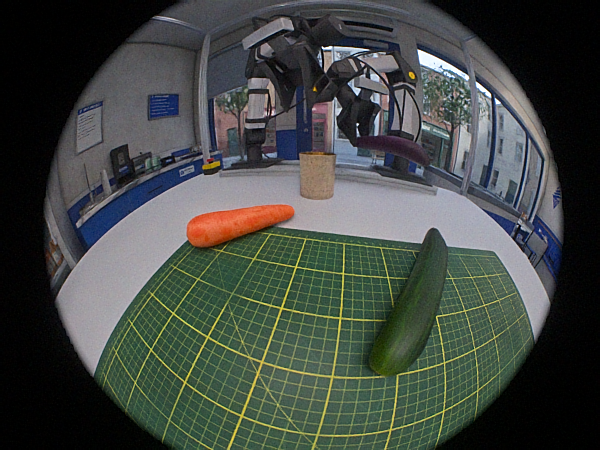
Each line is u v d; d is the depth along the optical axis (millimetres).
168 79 594
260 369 70
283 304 119
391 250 173
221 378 57
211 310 106
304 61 135
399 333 62
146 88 420
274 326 101
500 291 68
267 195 337
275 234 205
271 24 64
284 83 200
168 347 63
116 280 97
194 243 153
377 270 148
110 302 64
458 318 76
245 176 512
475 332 52
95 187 330
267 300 121
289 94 222
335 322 103
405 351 52
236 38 582
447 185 726
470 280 107
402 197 344
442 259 103
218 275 141
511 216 376
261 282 138
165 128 934
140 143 707
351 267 154
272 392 55
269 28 71
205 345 77
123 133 460
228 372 63
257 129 466
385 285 130
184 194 396
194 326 89
